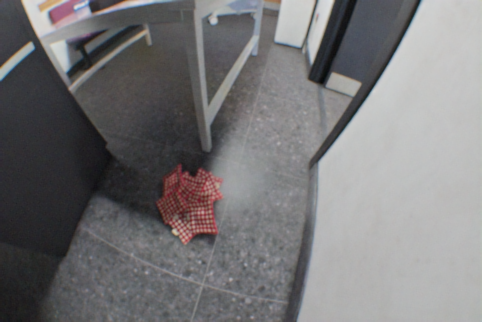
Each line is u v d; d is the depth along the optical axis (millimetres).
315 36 1267
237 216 782
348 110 563
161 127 1025
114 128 1019
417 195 218
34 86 348
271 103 1160
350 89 1223
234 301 597
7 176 306
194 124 1040
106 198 787
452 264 101
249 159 932
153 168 886
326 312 356
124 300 555
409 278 171
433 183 184
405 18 216
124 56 1555
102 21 383
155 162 904
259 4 1057
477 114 93
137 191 818
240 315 566
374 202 350
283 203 818
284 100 1186
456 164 138
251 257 693
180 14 356
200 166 902
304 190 853
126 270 626
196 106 657
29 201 409
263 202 819
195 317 554
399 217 253
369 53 907
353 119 539
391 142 325
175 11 349
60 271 558
